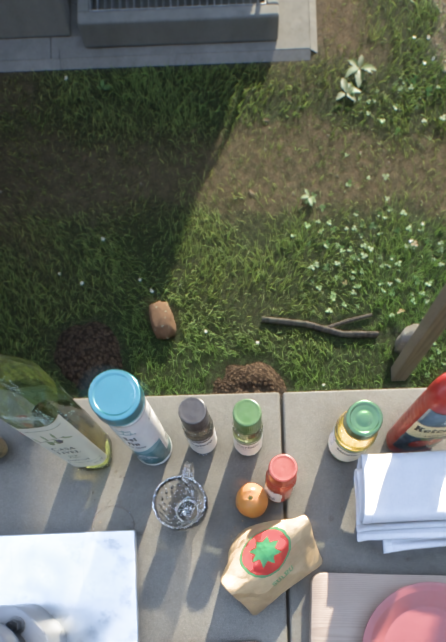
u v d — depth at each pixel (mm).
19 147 1453
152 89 1443
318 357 1410
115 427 397
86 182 1445
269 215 1433
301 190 1436
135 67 1461
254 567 430
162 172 1441
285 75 1454
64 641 500
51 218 1441
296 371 1409
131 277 1429
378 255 1423
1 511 528
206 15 1380
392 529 477
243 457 528
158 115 1441
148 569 523
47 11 1390
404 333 1337
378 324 1413
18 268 1429
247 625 519
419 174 1434
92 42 1436
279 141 1444
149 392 1411
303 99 1443
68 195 1444
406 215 1428
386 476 458
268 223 1418
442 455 453
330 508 525
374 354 1409
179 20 1386
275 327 1416
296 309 1418
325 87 1442
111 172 1446
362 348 1410
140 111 1454
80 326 1422
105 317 1424
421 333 1149
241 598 452
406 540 482
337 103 1448
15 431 532
